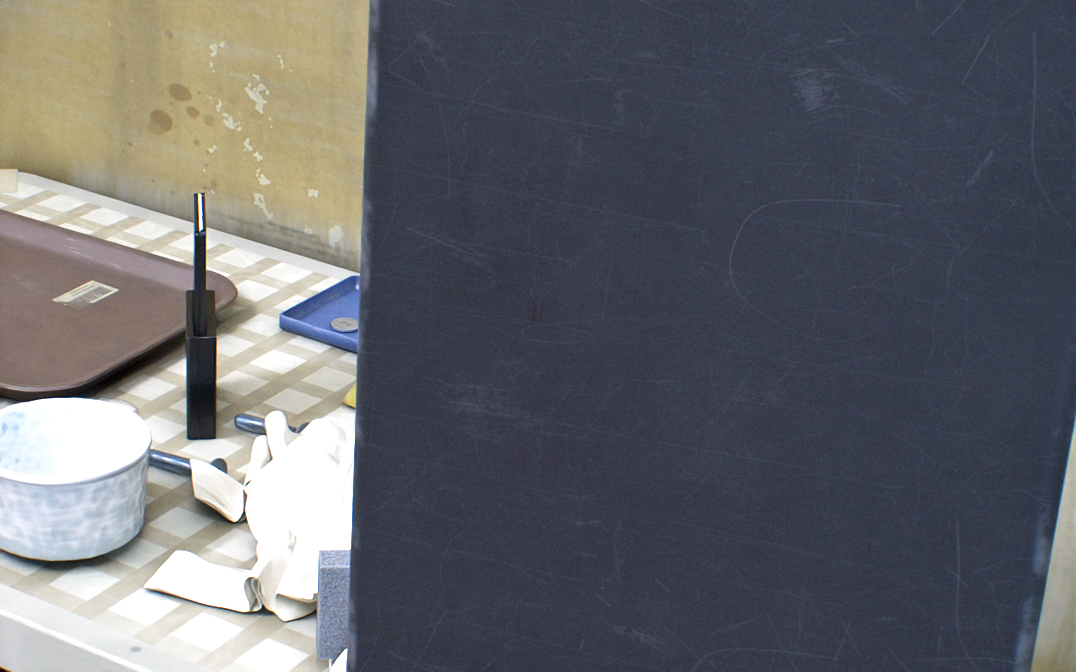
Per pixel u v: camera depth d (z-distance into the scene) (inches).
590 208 24.66
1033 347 23.88
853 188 23.76
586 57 24.02
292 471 59.81
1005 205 23.38
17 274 76.64
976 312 23.91
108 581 59.43
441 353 25.84
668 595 26.23
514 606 26.86
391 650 27.58
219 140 81.05
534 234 24.96
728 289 24.58
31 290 75.53
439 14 24.29
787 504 25.37
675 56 23.75
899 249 23.88
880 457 24.84
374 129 25.02
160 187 83.22
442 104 24.68
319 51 77.50
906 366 24.35
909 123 23.33
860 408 24.69
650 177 24.34
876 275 24.06
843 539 25.34
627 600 26.40
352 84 77.24
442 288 25.52
